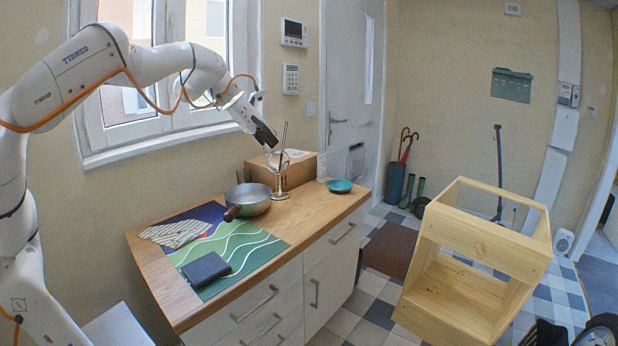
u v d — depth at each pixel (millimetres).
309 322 964
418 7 1931
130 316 439
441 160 2352
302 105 1301
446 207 934
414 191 2671
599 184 1096
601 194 1070
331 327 1239
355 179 2000
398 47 2237
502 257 706
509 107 1707
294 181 1041
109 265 657
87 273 584
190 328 430
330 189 998
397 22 2099
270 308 697
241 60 1002
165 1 639
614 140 885
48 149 432
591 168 1219
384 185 2774
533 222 1740
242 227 759
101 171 595
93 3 437
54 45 356
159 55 342
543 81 1386
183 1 693
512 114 1707
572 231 1460
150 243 647
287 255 655
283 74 1114
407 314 1152
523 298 650
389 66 2136
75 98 185
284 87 1137
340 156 1771
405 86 2360
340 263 1043
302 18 1109
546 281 1250
